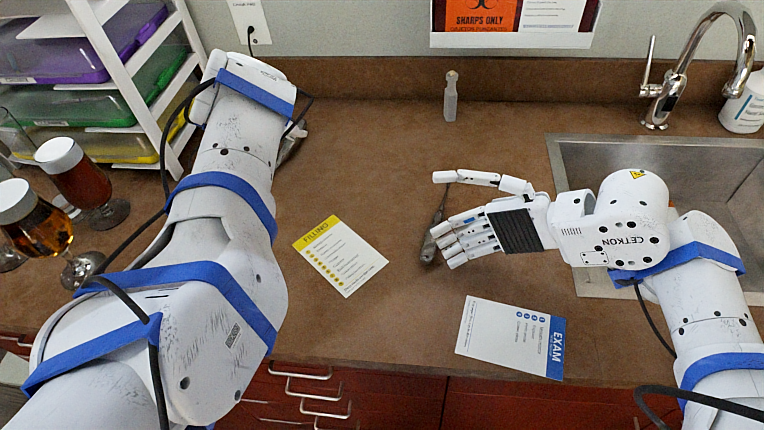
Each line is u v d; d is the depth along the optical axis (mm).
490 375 565
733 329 394
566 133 838
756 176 812
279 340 599
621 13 764
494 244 616
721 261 440
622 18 771
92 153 834
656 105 800
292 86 474
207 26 875
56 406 220
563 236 488
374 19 827
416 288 639
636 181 477
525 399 720
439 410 825
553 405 731
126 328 248
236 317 295
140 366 243
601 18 775
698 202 905
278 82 461
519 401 732
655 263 451
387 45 866
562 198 521
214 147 395
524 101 915
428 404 802
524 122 870
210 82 412
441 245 620
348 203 758
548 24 682
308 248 699
